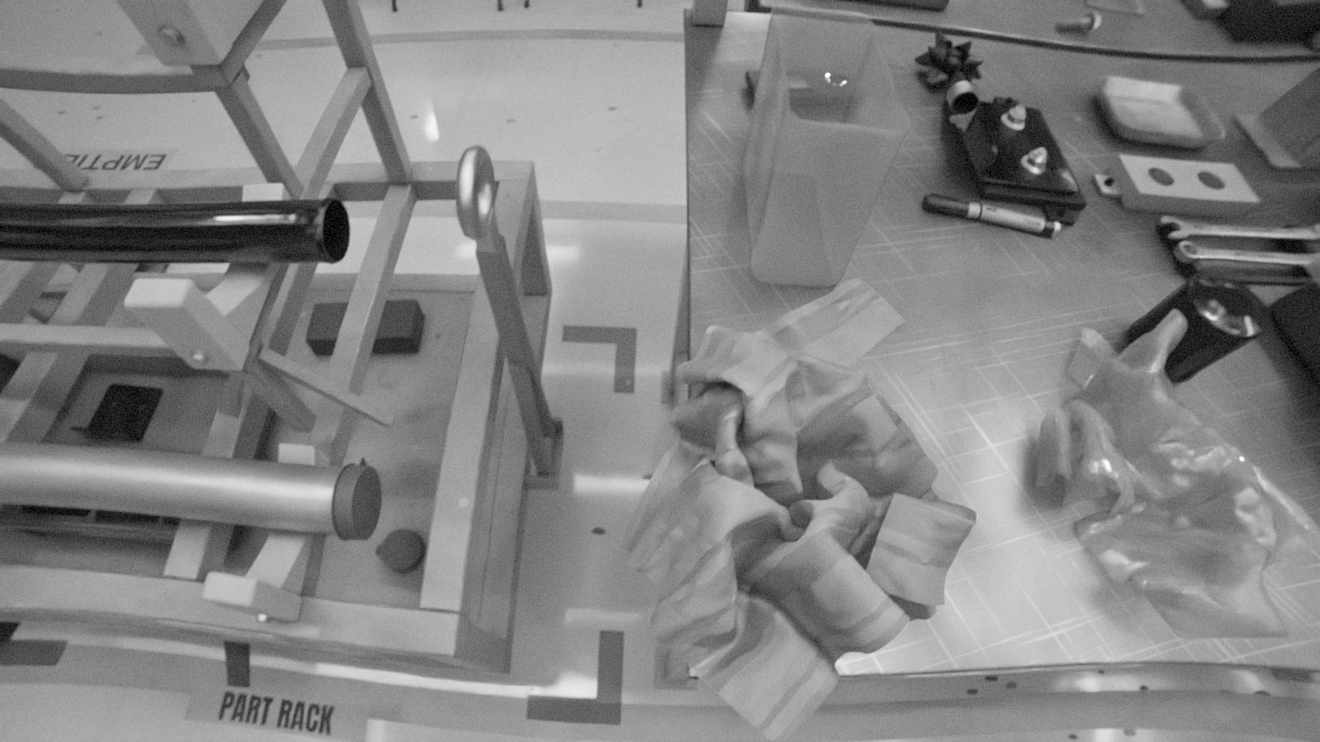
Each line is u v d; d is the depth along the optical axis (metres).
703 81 0.652
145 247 0.540
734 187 0.571
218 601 0.551
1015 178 0.572
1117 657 0.373
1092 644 0.377
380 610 0.658
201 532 0.689
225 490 0.625
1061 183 0.572
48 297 1.434
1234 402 0.473
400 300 1.168
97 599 0.644
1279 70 0.725
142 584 0.655
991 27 0.749
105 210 0.539
